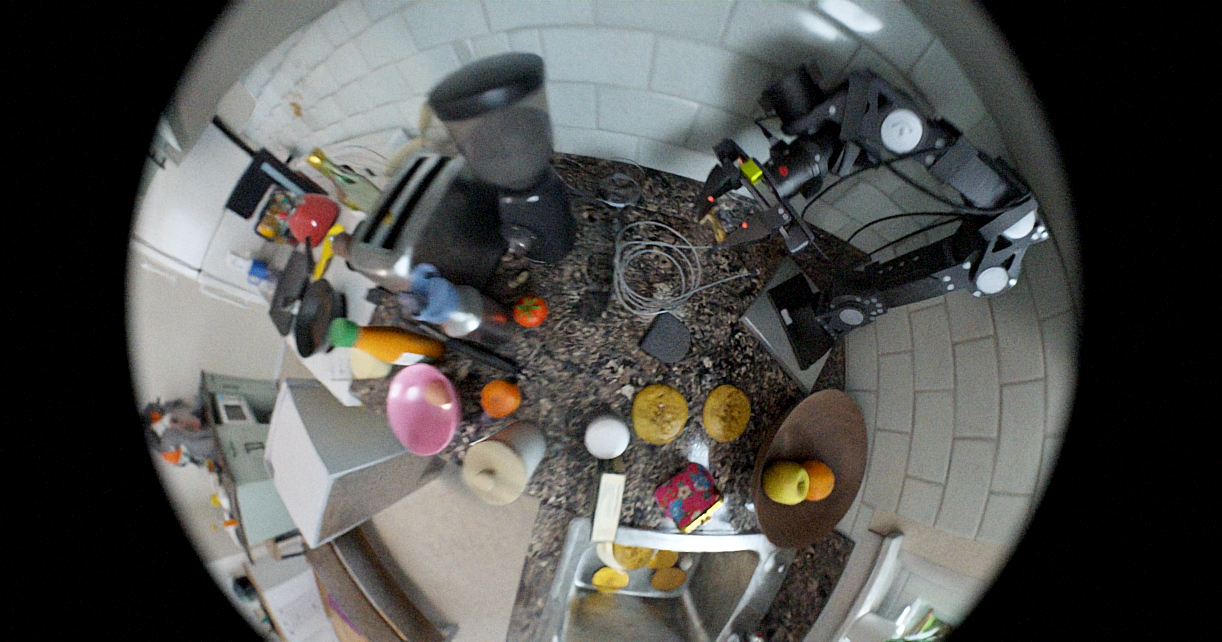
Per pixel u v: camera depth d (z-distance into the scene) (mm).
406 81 227
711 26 136
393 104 271
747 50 146
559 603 213
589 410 334
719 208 384
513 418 327
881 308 186
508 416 327
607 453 262
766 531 208
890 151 90
